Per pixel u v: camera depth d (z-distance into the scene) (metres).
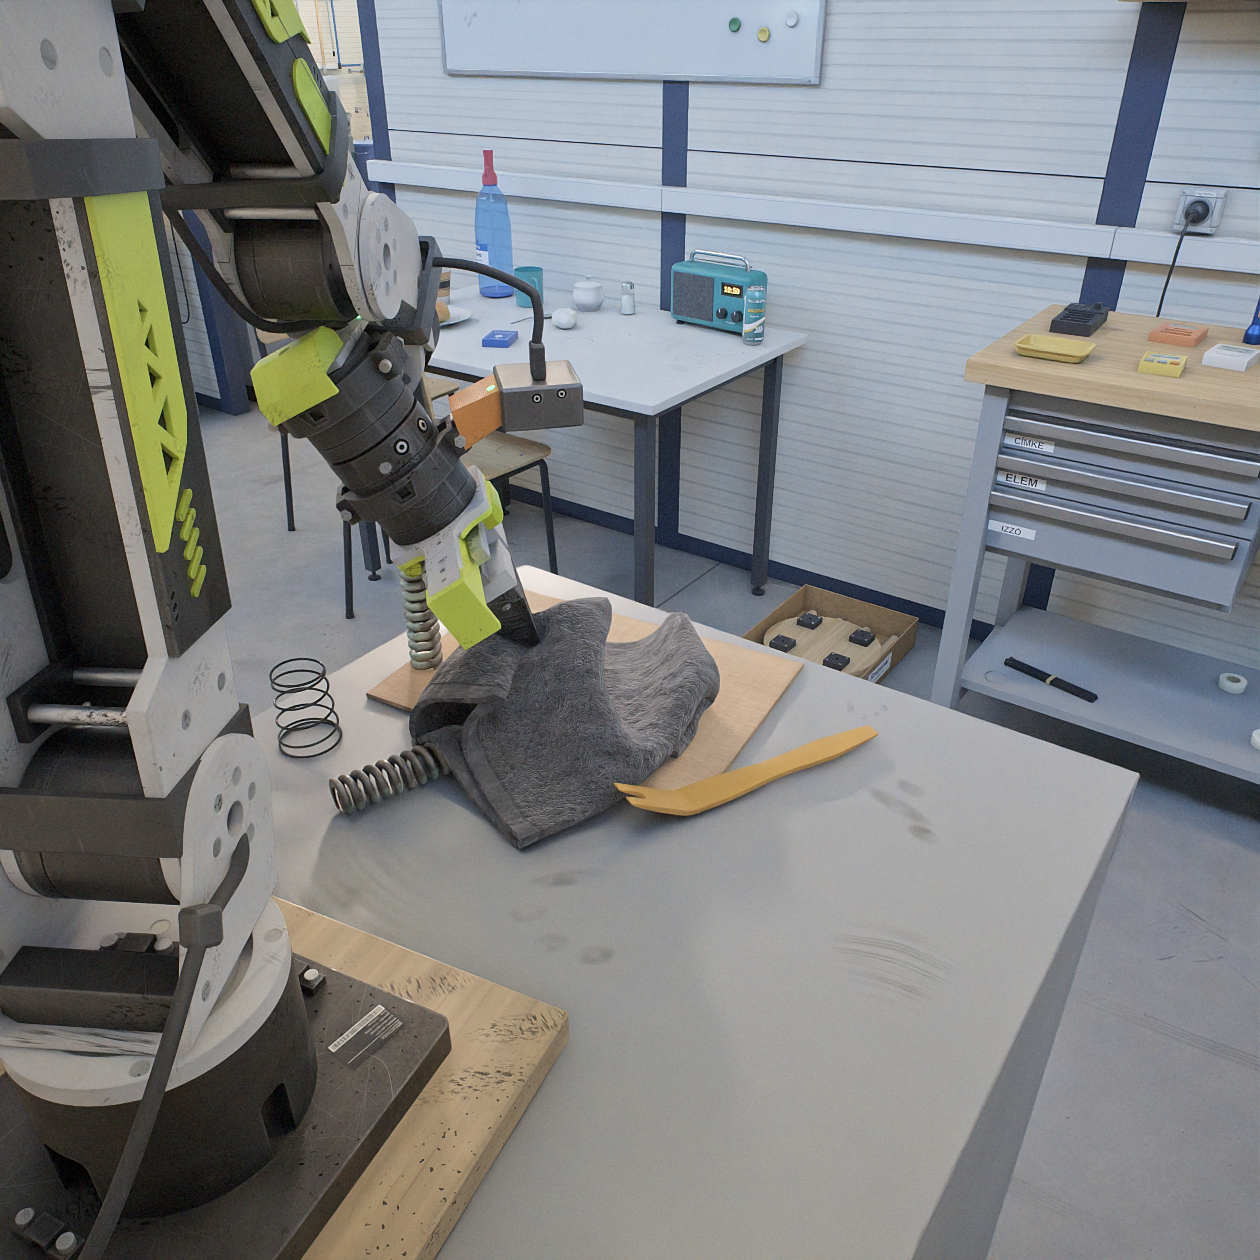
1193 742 2.042
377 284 0.463
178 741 0.313
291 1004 0.363
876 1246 0.372
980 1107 0.419
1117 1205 1.450
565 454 3.363
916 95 2.295
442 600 0.492
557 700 0.589
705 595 2.995
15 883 0.328
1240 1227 1.422
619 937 0.498
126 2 0.266
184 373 0.301
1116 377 1.771
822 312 2.639
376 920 0.508
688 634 0.662
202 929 0.307
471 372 2.424
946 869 0.536
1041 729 2.421
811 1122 0.414
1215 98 1.987
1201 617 2.402
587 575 3.108
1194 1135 1.540
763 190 2.596
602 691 0.583
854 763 0.613
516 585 0.565
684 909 0.513
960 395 2.519
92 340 0.266
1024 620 2.460
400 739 0.636
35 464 0.315
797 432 2.826
